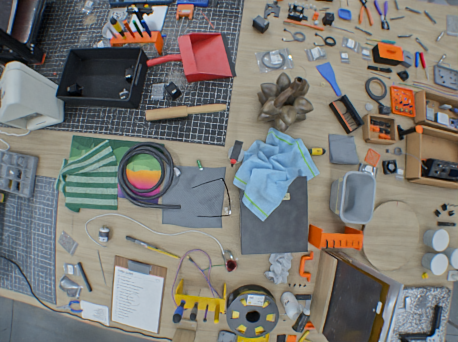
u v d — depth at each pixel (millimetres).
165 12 778
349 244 644
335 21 789
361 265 602
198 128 768
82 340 1469
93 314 742
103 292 748
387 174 764
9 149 771
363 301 488
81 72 773
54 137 772
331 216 758
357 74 780
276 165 710
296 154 755
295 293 747
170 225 758
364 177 661
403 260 724
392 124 750
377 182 763
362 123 743
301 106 659
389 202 734
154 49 782
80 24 790
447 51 786
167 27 785
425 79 780
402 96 773
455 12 794
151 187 754
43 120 725
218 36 780
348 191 755
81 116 772
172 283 750
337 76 779
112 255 754
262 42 785
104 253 754
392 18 785
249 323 679
